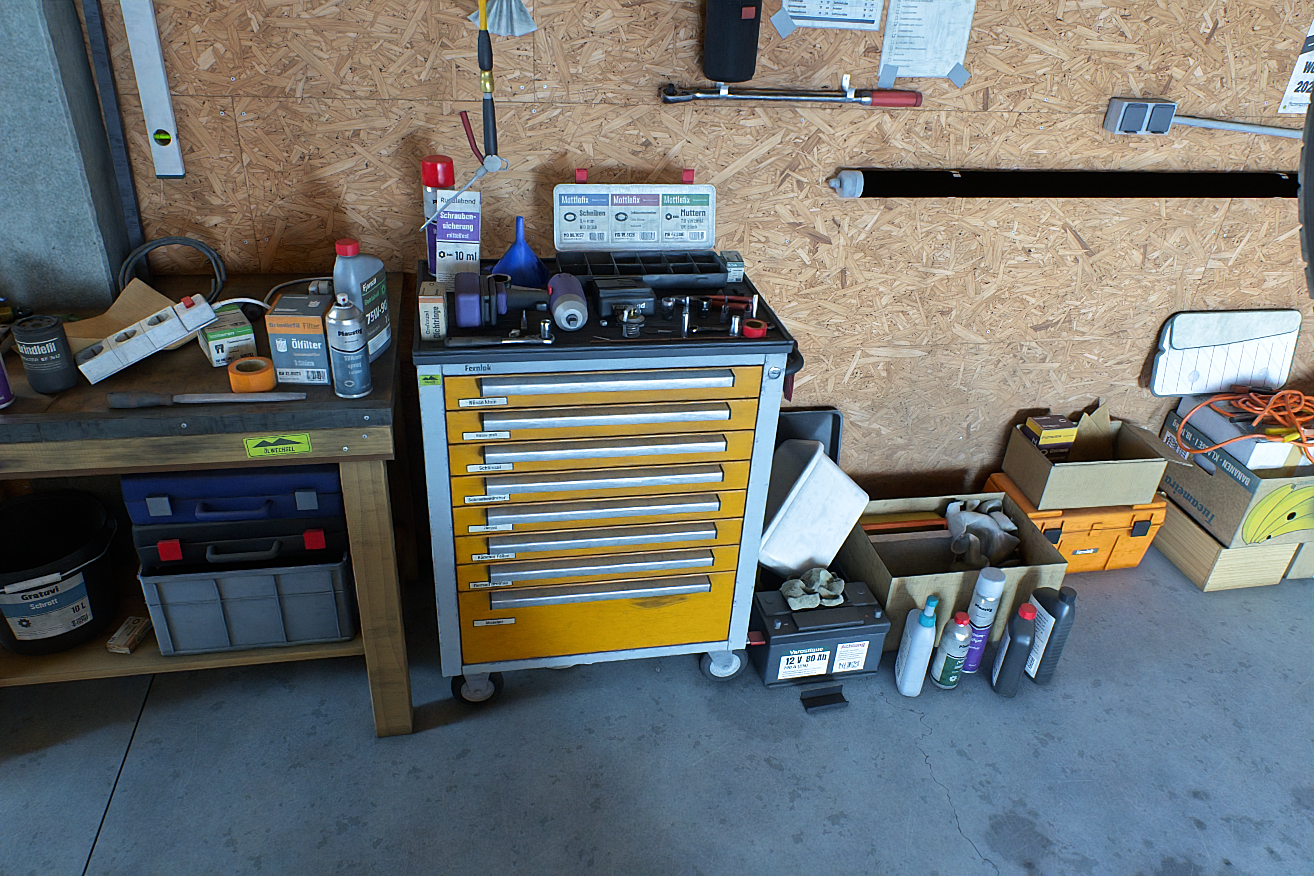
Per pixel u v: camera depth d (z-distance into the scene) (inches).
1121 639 101.36
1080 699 93.40
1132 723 91.08
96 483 84.78
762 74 84.20
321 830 75.98
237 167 79.87
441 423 69.41
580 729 86.43
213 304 69.10
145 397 63.22
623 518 77.25
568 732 86.04
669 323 73.03
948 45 85.95
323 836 75.53
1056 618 90.47
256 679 89.28
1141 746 88.66
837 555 105.87
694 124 85.36
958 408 107.99
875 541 100.64
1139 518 107.43
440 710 87.37
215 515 72.60
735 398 73.53
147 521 73.99
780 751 85.62
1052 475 102.40
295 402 65.52
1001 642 93.39
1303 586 111.26
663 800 80.36
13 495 91.43
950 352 103.74
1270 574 110.12
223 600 77.24
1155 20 88.53
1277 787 85.46
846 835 78.47
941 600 95.06
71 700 85.81
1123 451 111.38
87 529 83.16
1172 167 97.02
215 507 74.23
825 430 105.26
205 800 77.71
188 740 82.78
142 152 77.87
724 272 80.25
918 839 78.55
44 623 76.67
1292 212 102.73
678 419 71.78
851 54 84.78
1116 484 104.75
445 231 74.32
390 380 69.06
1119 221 99.16
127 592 85.88
